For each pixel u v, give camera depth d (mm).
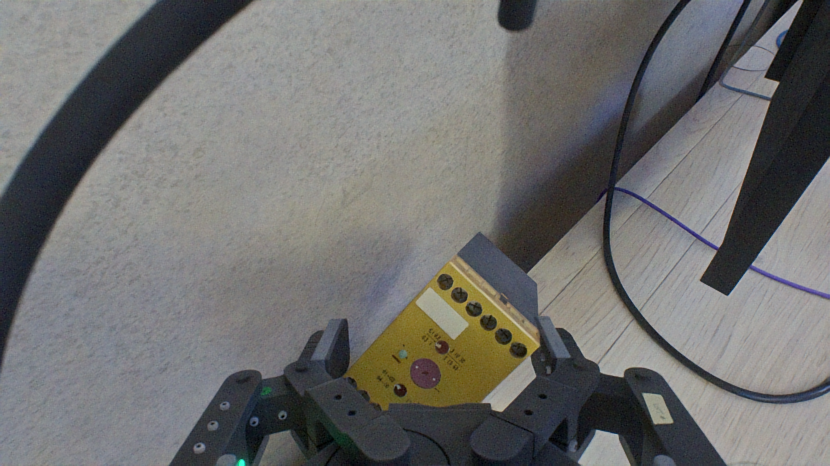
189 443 128
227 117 240
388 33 288
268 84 247
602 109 598
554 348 173
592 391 152
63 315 230
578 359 160
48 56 176
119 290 244
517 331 173
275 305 337
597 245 460
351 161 320
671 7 595
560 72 470
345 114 295
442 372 181
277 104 257
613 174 470
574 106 534
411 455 121
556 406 130
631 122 707
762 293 409
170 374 298
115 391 274
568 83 494
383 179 354
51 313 225
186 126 227
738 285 416
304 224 317
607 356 385
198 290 281
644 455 135
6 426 237
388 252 408
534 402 132
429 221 431
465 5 324
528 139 492
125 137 210
